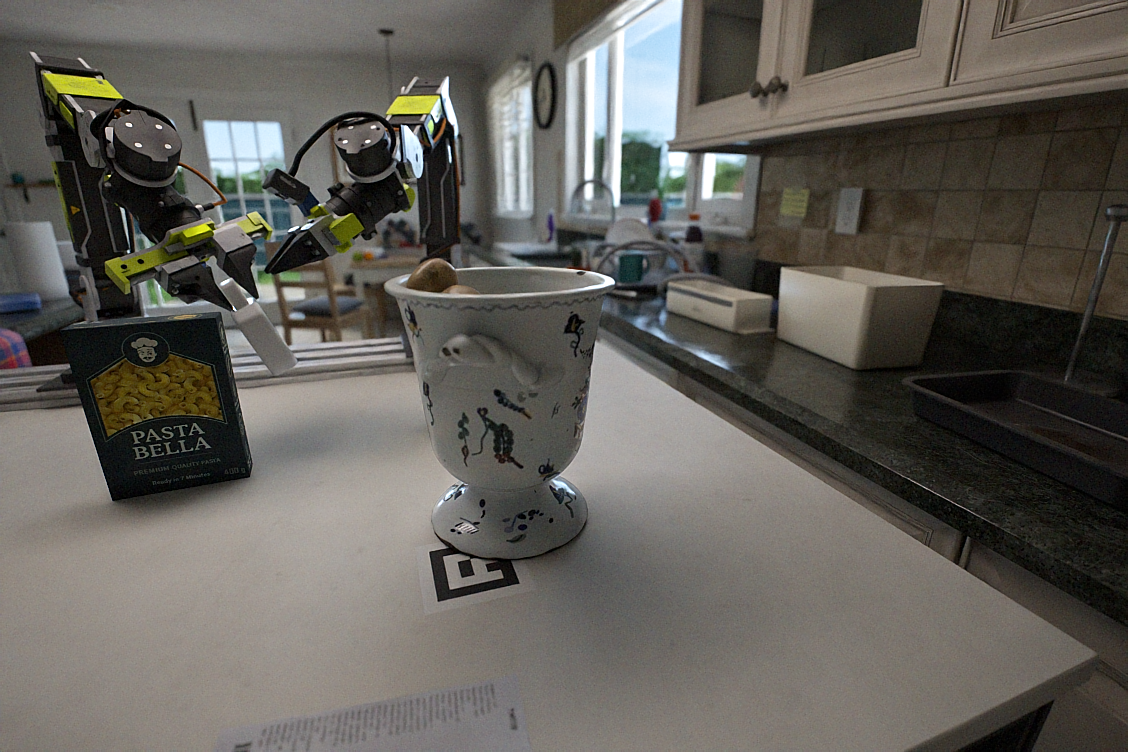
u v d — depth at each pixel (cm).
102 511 53.9
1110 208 76.8
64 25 362.3
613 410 81.1
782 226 161.4
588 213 286.6
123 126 55.0
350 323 355.7
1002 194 102.5
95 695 33.5
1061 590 47.8
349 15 361.1
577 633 39.2
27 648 36.9
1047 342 97.0
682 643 38.3
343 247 67.2
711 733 31.7
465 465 45.3
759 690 34.5
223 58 448.1
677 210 232.7
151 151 55.7
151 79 437.9
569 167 331.2
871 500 68.6
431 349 41.8
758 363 96.1
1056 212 94.2
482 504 50.3
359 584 44.1
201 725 31.8
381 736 31.3
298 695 34.0
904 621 40.1
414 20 373.4
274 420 76.9
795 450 79.8
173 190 62.0
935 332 117.9
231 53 445.9
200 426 57.3
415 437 71.7
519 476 45.4
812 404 76.8
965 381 75.8
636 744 31.0
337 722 32.1
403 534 50.9
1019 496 52.5
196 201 476.3
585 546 49.2
